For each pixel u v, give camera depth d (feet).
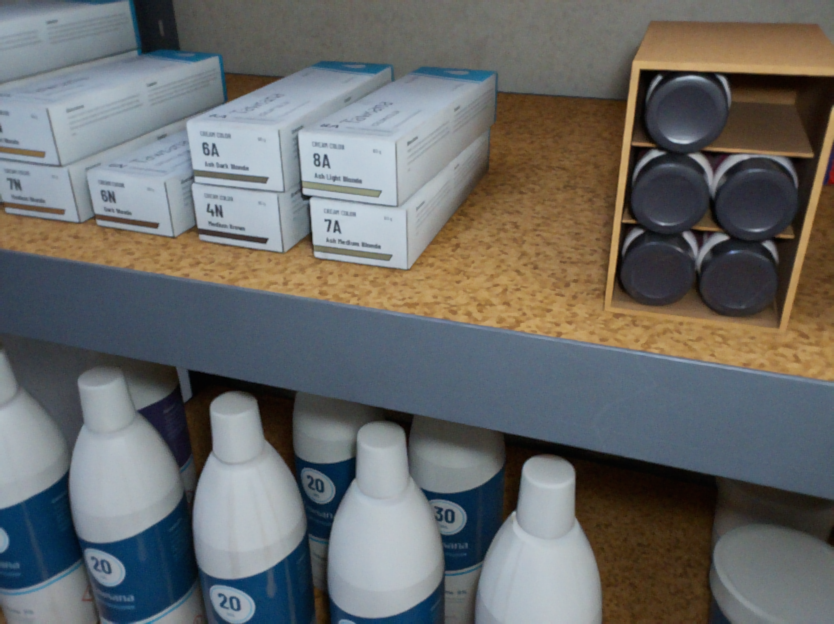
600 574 2.426
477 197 1.589
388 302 1.186
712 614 2.043
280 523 1.763
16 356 3.853
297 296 1.200
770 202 1.030
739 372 1.009
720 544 2.033
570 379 1.097
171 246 1.383
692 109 1.004
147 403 2.327
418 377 1.186
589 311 1.154
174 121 1.699
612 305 1.153
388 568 1.620
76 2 1.775
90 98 1.465
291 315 1.215
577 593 1.523
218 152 1.297
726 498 2.278
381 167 1.208
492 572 1.577
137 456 1.843
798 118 1.185
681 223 1.069
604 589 2.375
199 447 2.999
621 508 2.681
